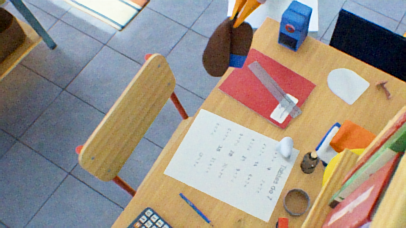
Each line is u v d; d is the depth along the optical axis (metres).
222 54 0.853
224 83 1.022
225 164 0.936
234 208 0.894
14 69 1.902
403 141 0.235
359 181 0.325
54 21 2.022
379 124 0.984
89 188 1.666
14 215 1.616
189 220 0.882
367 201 0.250
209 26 2.019
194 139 0.962
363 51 1.508
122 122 0.961
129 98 0.949
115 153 0.985
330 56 1.066
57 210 1.626
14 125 1.781
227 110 0.996
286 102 1.001
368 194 0.260
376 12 2.067
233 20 0.798
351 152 0.461
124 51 1.951
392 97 1.016
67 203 1.639
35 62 1.920
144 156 1.727
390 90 1.025
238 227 0.869
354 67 1.052
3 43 1.729
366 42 1.449
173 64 1.923
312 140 0.965
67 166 1.704
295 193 0.910
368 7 2.080
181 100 1.842
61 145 1.744
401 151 0.246
